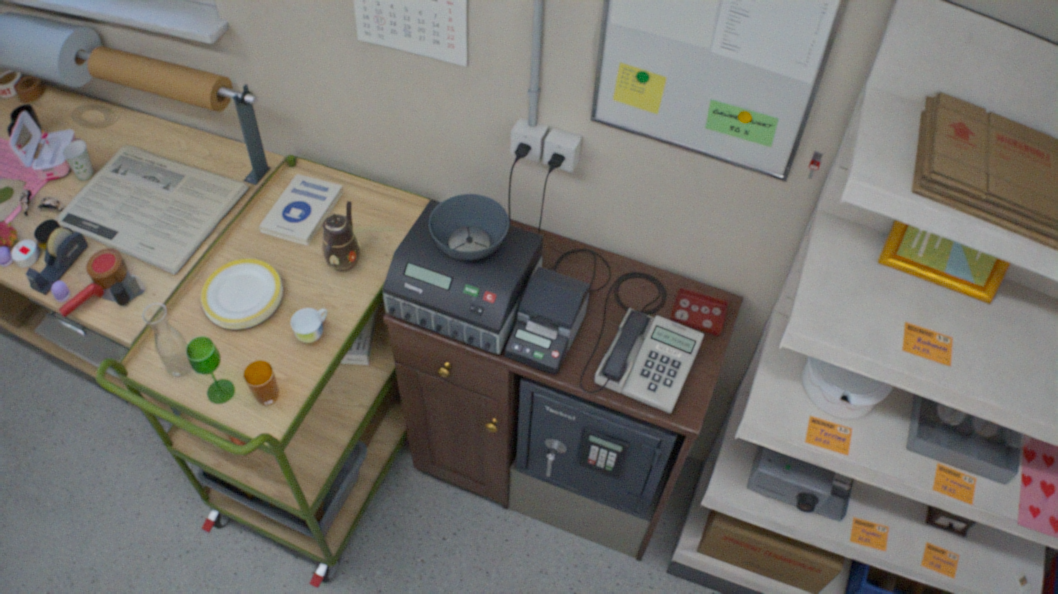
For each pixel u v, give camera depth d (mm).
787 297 1952
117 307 2049
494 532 2621
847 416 1798
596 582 2528
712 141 1764
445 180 2235
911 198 1262
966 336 1522
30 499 2595
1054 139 1304
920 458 1760
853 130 1480
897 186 1277
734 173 1821
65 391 2868
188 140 2444
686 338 1923
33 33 2204
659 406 1857
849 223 1693
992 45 1265
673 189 1933
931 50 1329
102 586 2432
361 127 2204
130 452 2733
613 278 2099
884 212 1291
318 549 2408
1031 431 1429
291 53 2087
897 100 1419
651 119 1787
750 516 2100
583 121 1886
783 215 1852
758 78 1595
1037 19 1245
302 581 2494
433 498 2686
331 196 2242
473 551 2580
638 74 1700
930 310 1558
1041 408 1423
